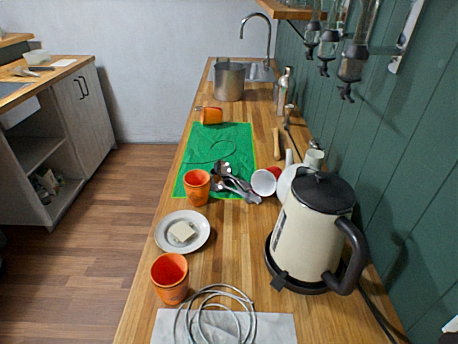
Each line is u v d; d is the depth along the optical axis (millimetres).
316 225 454
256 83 1609
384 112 568
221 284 552
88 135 2136
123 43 2209
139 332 478
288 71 1113
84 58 2061
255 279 566
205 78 1675
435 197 420
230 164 909
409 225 480
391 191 536
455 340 306
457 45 386
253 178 767
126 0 2017
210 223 693
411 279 470
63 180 2035
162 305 518
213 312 508
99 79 2404
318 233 461
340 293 467
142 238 1776
